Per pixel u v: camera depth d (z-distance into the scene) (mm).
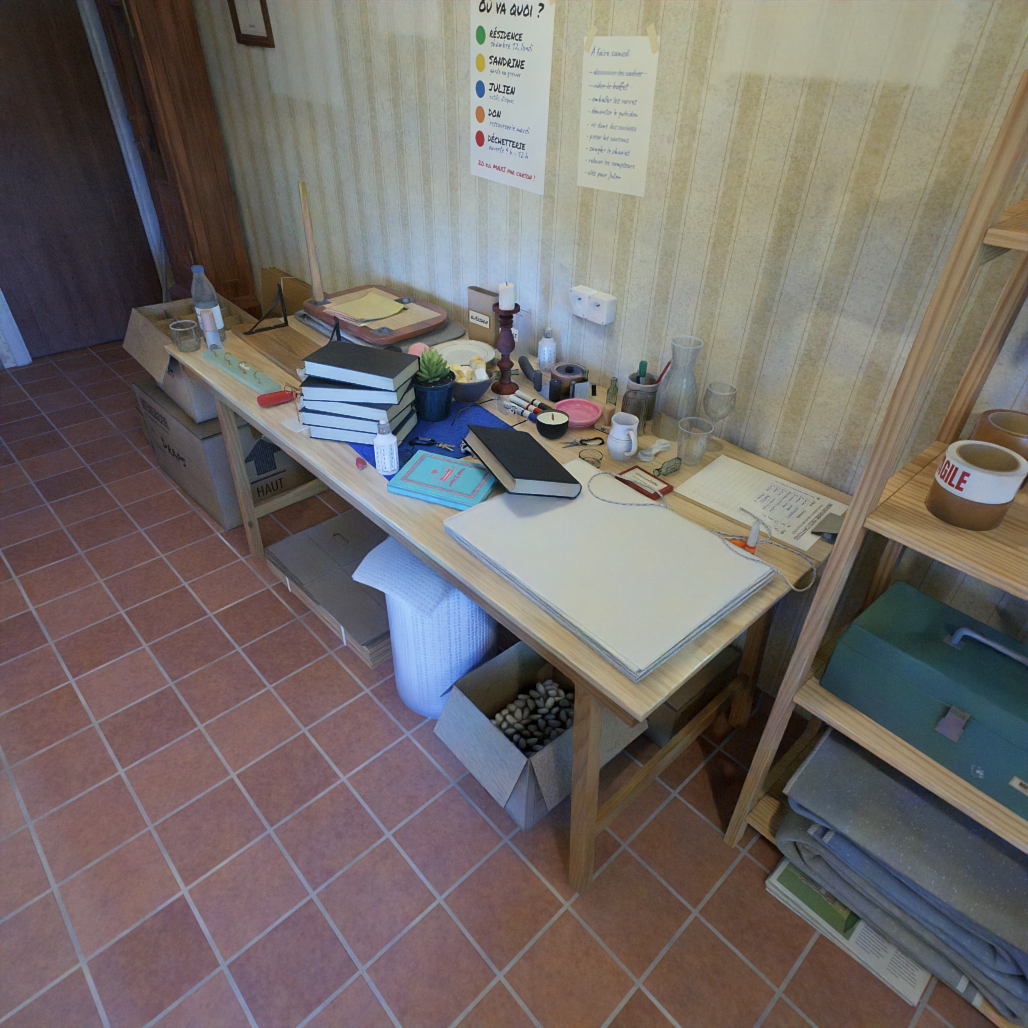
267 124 2703
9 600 2270
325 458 1567
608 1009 1384
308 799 1725
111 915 1507
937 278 1240
